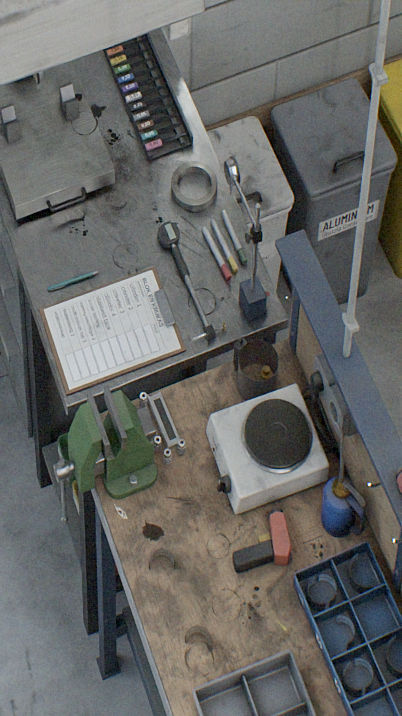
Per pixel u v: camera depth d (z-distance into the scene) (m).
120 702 4.790
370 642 3.791
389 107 5.195
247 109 5.315
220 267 4.390
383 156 5.094
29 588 4.994
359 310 5.448
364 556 3.936
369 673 3.783
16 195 4.495
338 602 3.878
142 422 4.039
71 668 4.853
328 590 3.896
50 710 4.789
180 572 3.946
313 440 4.035
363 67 5.379
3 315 4.947
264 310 4.302
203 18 5.018
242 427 4.061
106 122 4.683
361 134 5.144
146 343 4.284
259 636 3.850
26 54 0.961
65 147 4.573
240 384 4.169
